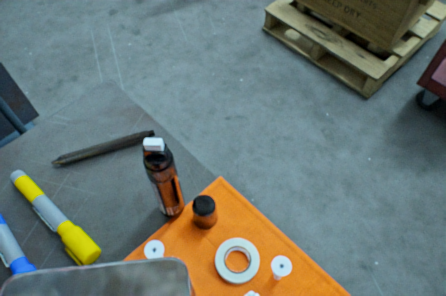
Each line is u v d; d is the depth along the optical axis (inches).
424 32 64.92
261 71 67.20
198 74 67.01
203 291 15.45
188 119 61.81
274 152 58.28
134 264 8.67
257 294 13.92
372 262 49.25
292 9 68.53
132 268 8.62
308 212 53.01
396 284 47.76
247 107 62.97
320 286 15.50
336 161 57.30
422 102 61.48
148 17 75.23
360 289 47.49
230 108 62.91
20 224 17.12
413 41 64.74
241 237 16.63
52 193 17.92
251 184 55.43
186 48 70.49
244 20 74.41
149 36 72.33
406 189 54.70
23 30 73.67
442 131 59.95
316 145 58.86
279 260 14.51
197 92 64.82
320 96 64.02
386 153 57.94
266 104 63.26
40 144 19.39
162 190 14.59
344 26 63.33
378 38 60.07
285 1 70.77
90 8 76.91
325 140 59.33
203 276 15.77
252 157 57.86
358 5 58.86
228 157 57.91
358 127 60.56
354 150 58.29
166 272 8.57
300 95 64.19
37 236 16.81
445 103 62.90
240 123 61.26
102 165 18.69
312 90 64.74
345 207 53.34
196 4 77.17
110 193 17.88
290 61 68.41
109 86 21.41
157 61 68.82
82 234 16.11
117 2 77.81
